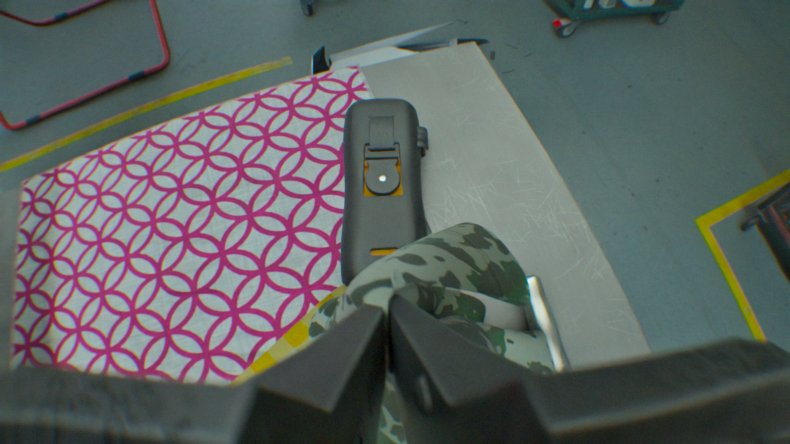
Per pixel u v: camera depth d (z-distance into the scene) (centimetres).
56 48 173.7
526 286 15.4
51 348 28.3
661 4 174.6
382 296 9.0
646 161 147.6
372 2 182.4
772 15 205.4
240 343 29.7
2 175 139.2
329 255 33.0
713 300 123.6
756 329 118.5
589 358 29.9
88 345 28.7
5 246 32.3
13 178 138.6
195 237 33.3
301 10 179.5
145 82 160.4
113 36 175.6
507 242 34.0
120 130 149.0
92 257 32.1
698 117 159.7
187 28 175.5
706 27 191.5
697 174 146.1
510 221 34.8
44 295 30.3
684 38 184.4
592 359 29.8
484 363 5.8
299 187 35.6
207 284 31.6
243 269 32.3
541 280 32.6
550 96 159.4
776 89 173.6
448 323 13.6
